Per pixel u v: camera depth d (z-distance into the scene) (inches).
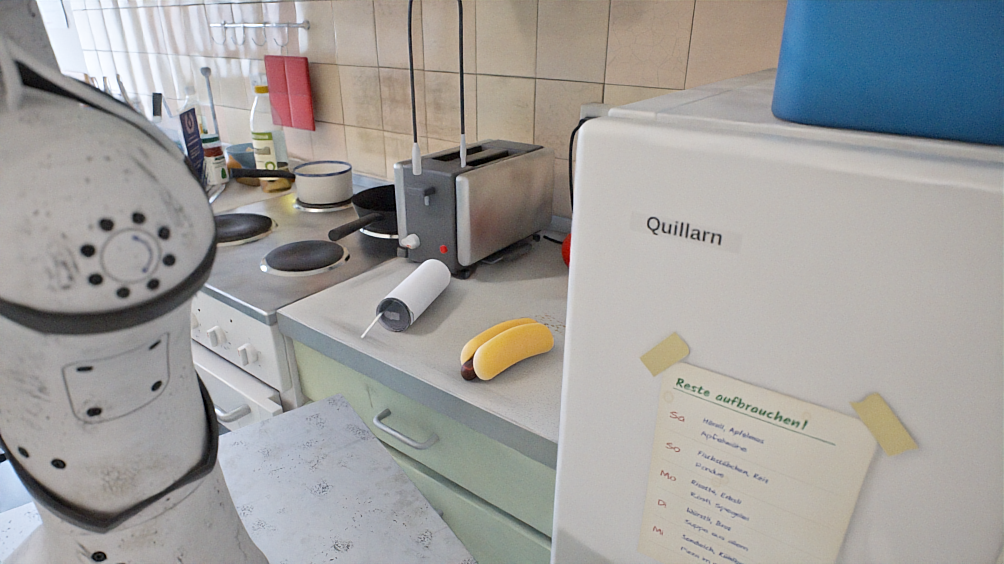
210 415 16.17
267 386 41.26
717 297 16.24
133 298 9.68
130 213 9.26
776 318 15.43
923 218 12.65
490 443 29.15
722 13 36.33
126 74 88.48
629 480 20.60
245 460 23.97
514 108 48.16
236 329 39.65
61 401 11.62
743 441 17.14
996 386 12.87
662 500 19.86
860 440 15.07
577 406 20.88
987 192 11.81
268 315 36.14
